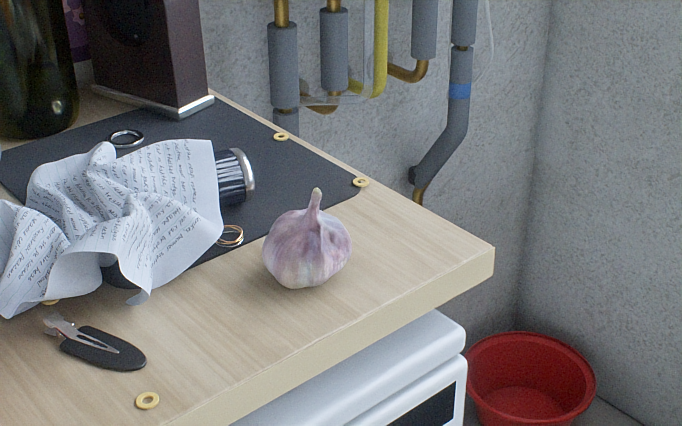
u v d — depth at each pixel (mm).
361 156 1394
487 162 1619
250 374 506
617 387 1747
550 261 1771
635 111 1503
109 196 589
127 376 505
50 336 535
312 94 1276
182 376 504
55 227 577
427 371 608
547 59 1608
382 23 1175
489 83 1533
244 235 623
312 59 1251
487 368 1780
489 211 1685
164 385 498
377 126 1391
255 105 1216
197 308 557
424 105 1445
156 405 485
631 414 1742
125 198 554
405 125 1433
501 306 1849
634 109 1503
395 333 615
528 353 1792
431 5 1208
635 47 1462
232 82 1176
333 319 547
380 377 579
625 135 1534
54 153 728
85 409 483
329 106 1183
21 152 730
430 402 615
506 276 1816
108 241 507
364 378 577
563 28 1559
